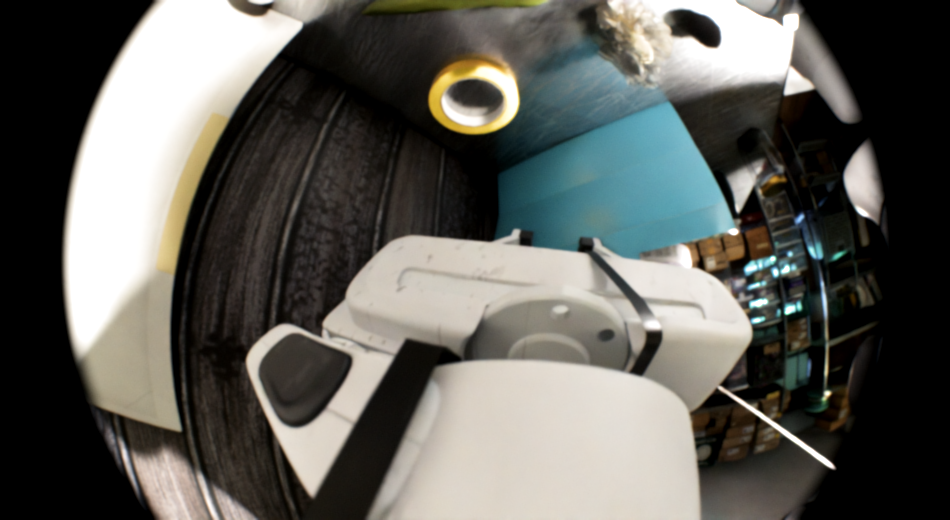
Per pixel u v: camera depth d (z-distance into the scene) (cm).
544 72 23.1
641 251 21.9
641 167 25.2
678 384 6.7
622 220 24.6
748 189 34.3
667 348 6.2
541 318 8.0
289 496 11.4
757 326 88.5
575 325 7.7
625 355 7.7
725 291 8.2
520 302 7.9
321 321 20.3
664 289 9.5
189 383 8.6
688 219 18.7
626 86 22.6
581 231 28.1
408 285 11.0
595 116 28.7
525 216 36.5
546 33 18.0
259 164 16.7
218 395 10.6
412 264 12.2
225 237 13.9
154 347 6.0
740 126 20.4
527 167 39.1
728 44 9.9
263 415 13.3
